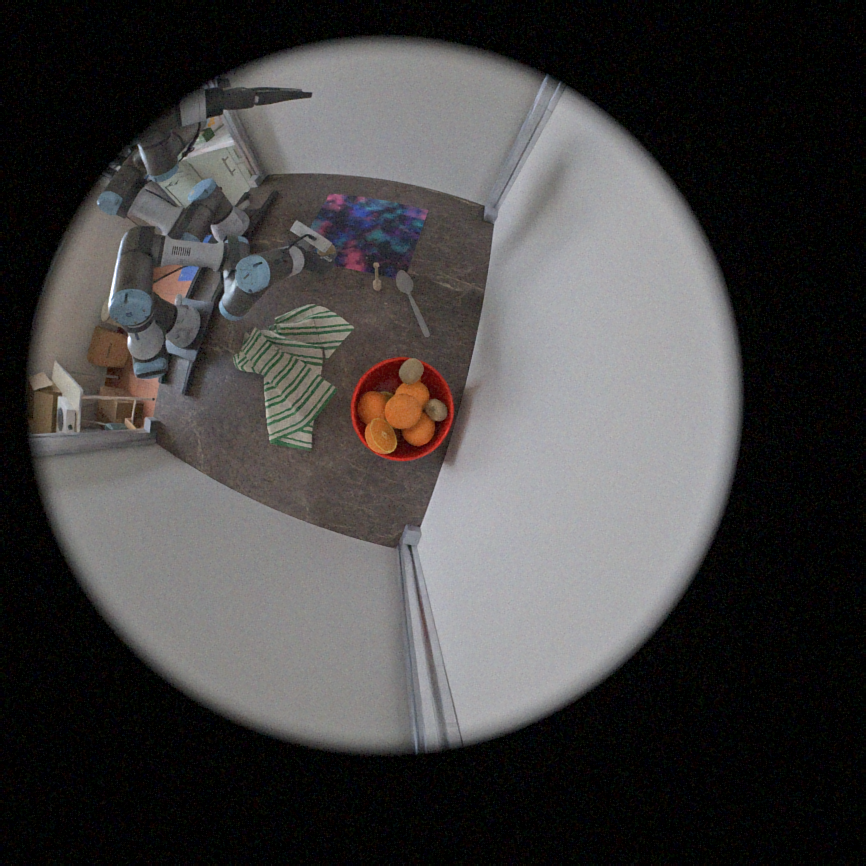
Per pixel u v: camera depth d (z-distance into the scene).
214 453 0.556
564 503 0.154
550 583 0.125
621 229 0.119
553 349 0.233
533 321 0.293
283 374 0.556
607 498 0.112
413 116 0.344
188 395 0.565
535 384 0.259
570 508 0.145
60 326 0.713
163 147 0.139
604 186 0.127
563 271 0.225
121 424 0.912
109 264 1.019
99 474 0.269
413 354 0.568
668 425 0.077
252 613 0.218
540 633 0.102
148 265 0.227
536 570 0.148
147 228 0.213
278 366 0.557
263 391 0.565
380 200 0.594
